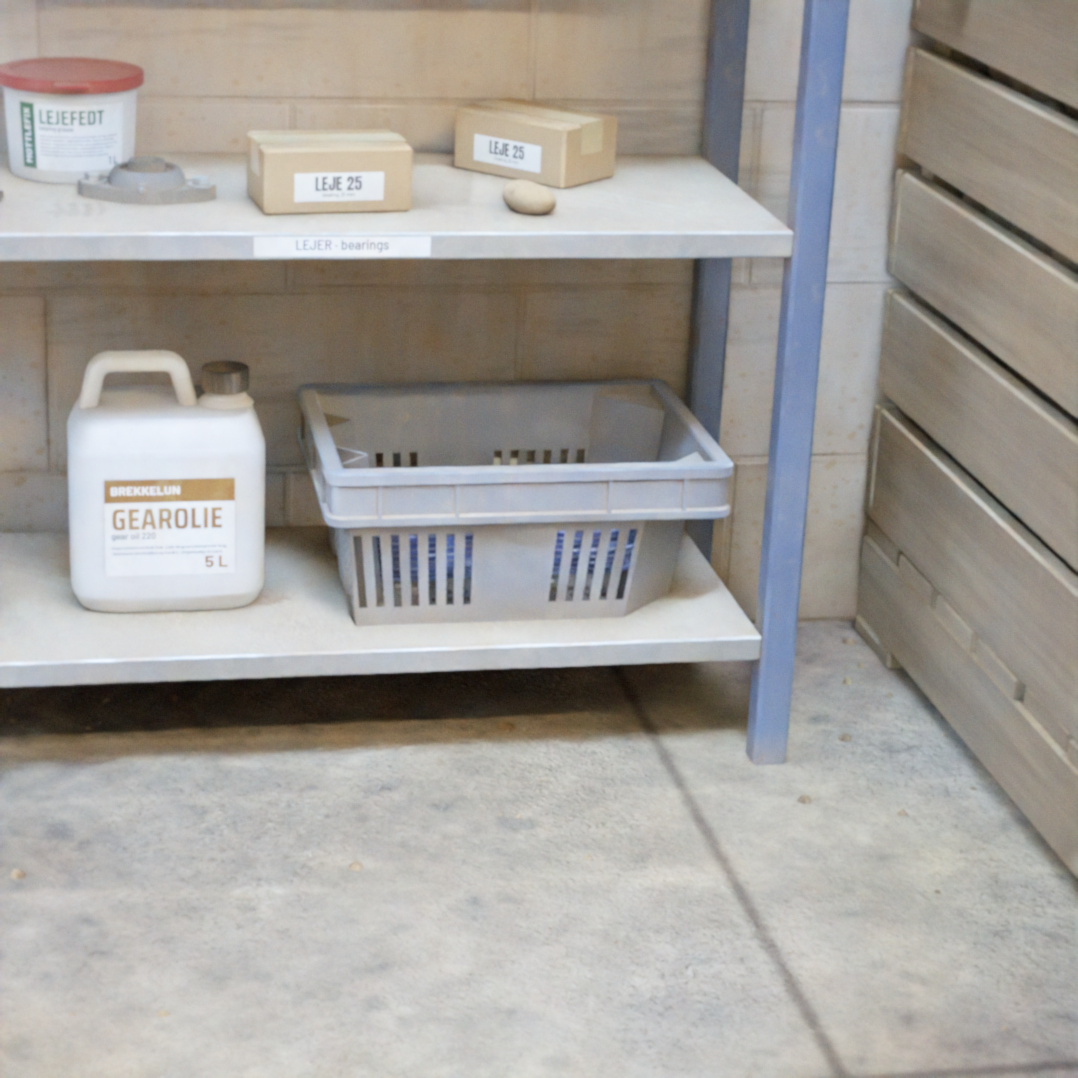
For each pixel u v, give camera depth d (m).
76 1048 1.985
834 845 2.375
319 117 2.597
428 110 2.616
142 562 2.446
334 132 2.380
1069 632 2.281
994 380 2.444
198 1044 1.998
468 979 2.112
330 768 2.485
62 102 2.369
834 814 2.438
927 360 2.627
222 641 2.416
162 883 2.247
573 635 2.470
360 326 2.683
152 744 2.519
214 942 2.152
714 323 2.709
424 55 2.596
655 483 2.444
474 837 2.358
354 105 2.599
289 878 2.266
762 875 2.312
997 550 2.448
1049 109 2.330
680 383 2.776
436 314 2.694
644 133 2.670
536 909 2.232
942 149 2.568
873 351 2.808
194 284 2.632
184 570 2.458
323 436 2.479
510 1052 2.007
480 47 2.604
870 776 2.522
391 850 2.326
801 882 2.302
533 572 2.477
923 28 2.613
